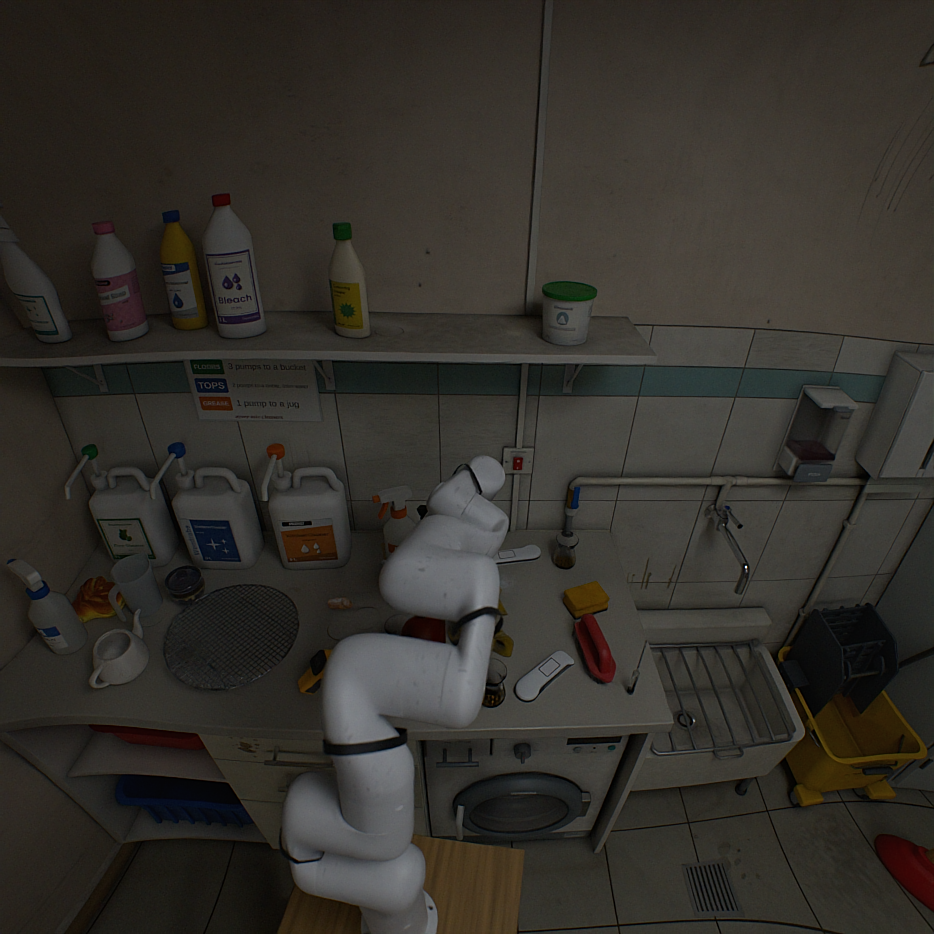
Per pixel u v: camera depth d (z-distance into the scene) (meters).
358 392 1.317
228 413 1.331
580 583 1.425
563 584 1.419
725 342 1.285
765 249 1.169
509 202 1.101
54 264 1.102
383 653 0.584
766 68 0.960
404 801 0.579
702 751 1.490
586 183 1.085
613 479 1.472
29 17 0.913
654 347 1.285
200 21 0.893
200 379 1.276
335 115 0.988
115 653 1.161
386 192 1.079
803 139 1.031
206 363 1.254
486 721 1.100
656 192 1.098
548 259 1.169
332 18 0.891
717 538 1.644
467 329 1.142
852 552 1.715
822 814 1.720
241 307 1.025
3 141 0.991
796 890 1.546
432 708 0.564
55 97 0.953
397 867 0.630
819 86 0.981
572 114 1.008
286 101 0.964
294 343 1.045
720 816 1.734
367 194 1.079
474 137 1.028
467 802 1.395
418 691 0.564
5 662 1.143
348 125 1.001
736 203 1.111
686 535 1.633
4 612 1.133
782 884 1.554
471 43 0.926
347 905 0.829
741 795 1.794
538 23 0.910
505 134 1.027
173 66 0.922
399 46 0.922
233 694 1.121
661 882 1.558
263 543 1.486
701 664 1.828
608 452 1.449
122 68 0.927
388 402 1.336
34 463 1.216
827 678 1.659
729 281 1.210
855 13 0.939
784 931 1.476
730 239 1.156
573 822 1.590
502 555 1.474
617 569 1.473
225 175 1.034
